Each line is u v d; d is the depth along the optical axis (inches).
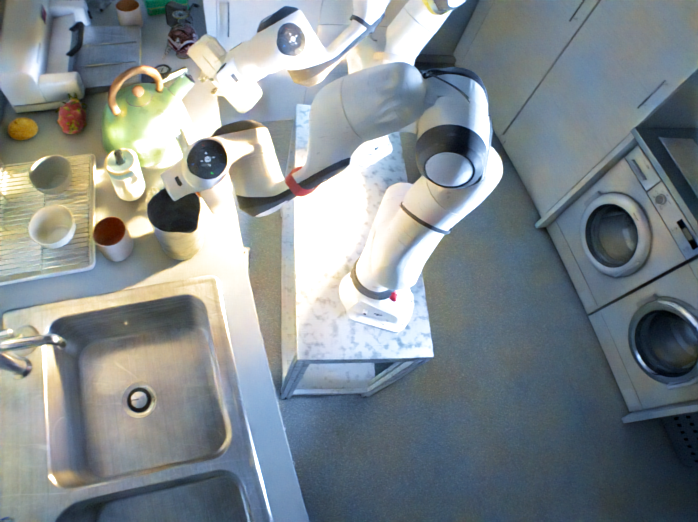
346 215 51.35
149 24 50.13
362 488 63.71
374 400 70.88
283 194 29.00
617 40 68.36
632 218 73.52
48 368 30.24
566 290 92.15
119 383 36.76
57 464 27.92
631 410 80.42
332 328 44.49
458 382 75.96
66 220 33.71
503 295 87.12
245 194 29.85
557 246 95.75
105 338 37.85
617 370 83.15
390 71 22.02
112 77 42.96
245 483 30.04
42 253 32.59
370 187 54.19
